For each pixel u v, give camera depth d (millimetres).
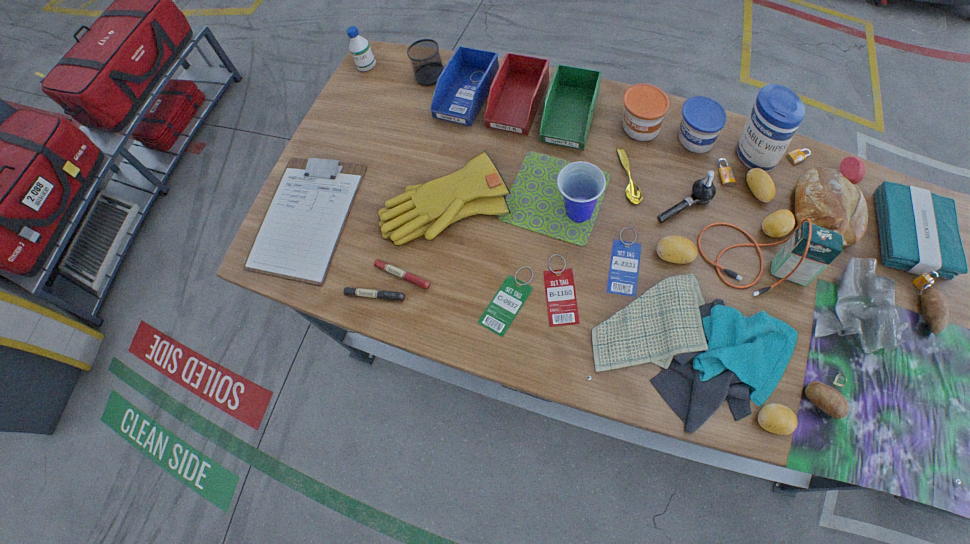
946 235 907
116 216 2291
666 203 1088
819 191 963
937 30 2293
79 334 1967
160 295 2175
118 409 1968
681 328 953
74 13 3551
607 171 1135
